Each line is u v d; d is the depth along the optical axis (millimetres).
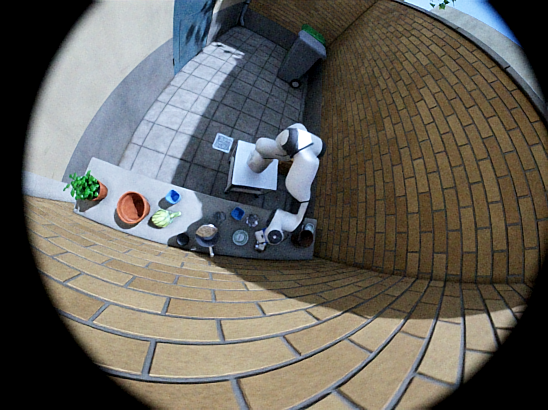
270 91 2096
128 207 473
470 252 350
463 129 480
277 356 142
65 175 309
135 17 320
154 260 367
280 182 1852
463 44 385
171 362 75
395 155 870
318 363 129
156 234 570
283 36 2344
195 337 139
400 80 901
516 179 219
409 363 90
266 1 1602
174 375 58
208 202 768
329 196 1343
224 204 818
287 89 2322
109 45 293
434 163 623
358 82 1383
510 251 186
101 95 434
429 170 644
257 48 2185
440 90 601
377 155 1003
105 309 85
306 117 2282
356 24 1694
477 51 313
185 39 1014
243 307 284
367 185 1019
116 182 485
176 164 1225
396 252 685
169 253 495
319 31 2140
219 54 1706
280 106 2136
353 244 965
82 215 330
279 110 2106
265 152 842
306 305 340
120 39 338
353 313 296
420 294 342
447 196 526
